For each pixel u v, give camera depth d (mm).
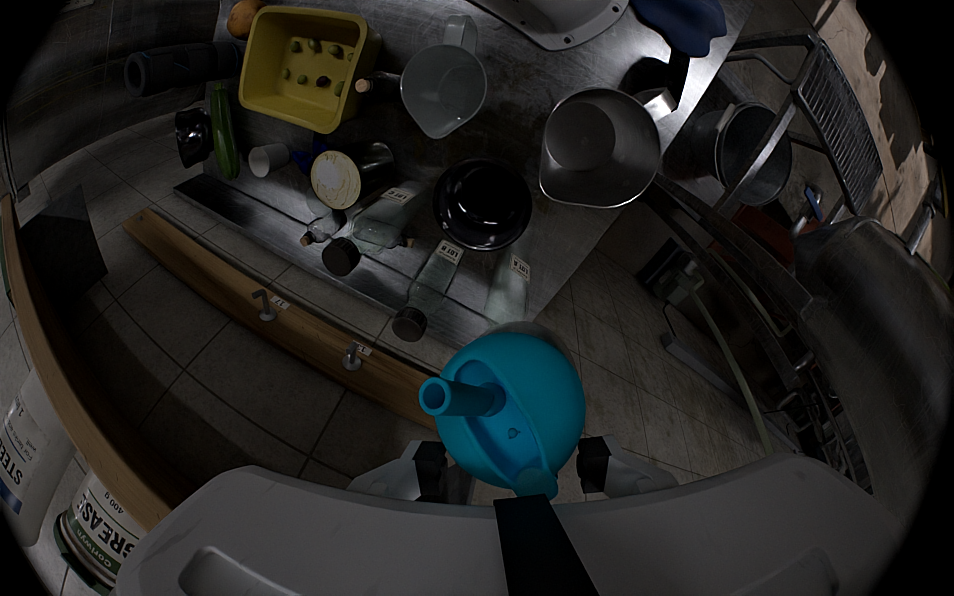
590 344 669
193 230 382
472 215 400
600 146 311
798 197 721
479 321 520
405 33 268
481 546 50
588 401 528
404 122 350
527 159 350
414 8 243
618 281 1090
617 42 223
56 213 103
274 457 253
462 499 169
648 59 223
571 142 319
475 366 107
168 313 279
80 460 100
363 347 383
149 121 522
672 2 145
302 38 274
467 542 52
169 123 563
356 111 335
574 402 93
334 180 318
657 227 1102
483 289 498
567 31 225
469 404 75
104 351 189
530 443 97
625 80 251
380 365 377
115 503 64
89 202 258
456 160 372
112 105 198
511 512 58
